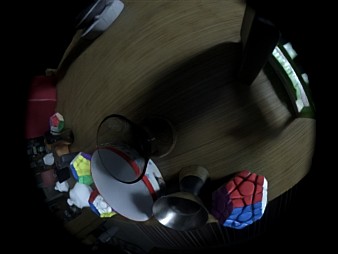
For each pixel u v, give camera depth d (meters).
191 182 0.131
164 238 1.214
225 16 0.108
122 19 0.178
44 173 0.537
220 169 0.147
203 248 1.009
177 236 1.118
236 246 0.767
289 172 0.099
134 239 1.564
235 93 0.130
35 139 2.363
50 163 0.516
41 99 0.259
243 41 0.092
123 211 0.169
